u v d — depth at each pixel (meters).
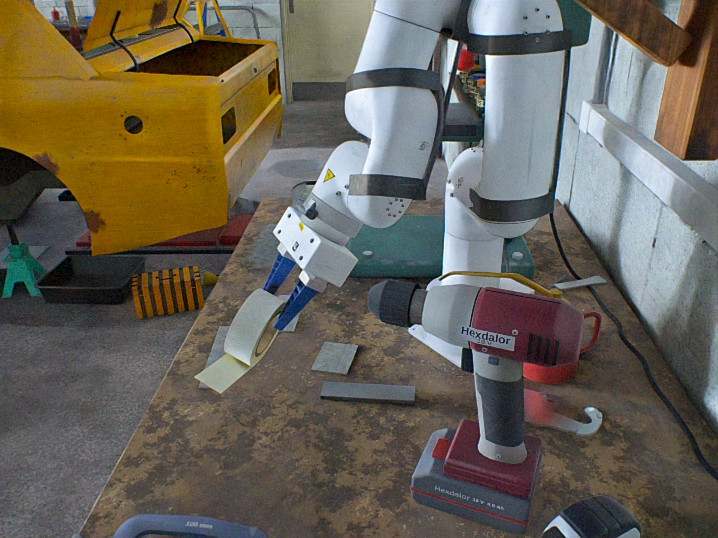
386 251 1.099
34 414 2.144
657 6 0.916
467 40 0.666
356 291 1.040
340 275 0.747
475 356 0.557
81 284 2.998
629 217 1.020
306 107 6.466
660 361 0.849
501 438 0.579
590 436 0.720
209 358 0.869
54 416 2.133
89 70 2.297
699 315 0.783
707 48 0.680
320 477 0.670
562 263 1.122
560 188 1.446
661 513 0.619
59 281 2.970
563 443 0.710
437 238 1.145
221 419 0.758
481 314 0.524
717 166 0.742
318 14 6.316
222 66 3.658
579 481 0.659
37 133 2.338
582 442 0.711
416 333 0.912
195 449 0.712
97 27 2.365
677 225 0.847
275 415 0.763
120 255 3.059
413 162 0.690
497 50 0.606
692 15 0.711
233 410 0.772
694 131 0.720
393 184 0.686
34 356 2.461
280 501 0.642
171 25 3.500
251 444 0.718
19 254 2.882
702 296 0.776
